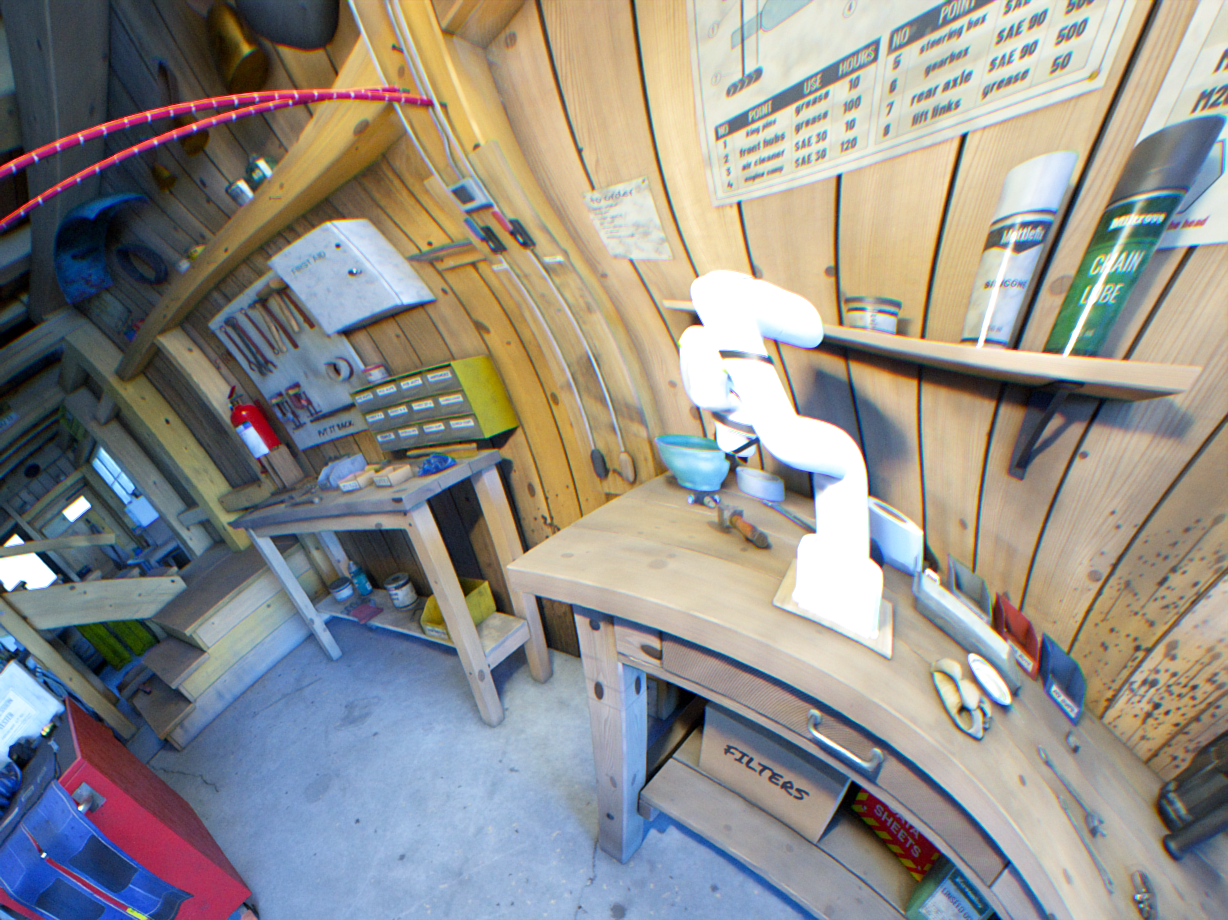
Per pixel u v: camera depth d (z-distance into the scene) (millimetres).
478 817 1511
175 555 4393
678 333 256
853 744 388
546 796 1436
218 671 2445
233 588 2206
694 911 1095
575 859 1306
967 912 418
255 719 2390
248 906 1681
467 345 660
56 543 2041
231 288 563
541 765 1495
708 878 1110
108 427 2070
